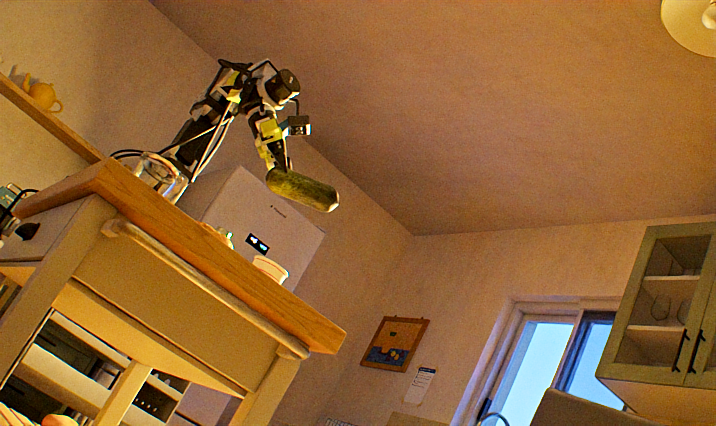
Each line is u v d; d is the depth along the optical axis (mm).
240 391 1213
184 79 4024
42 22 3518
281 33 3626
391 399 4036
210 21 3819
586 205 3742
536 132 3401
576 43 2798
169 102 3953
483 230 4490
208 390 3265
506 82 3188
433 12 3007
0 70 3362
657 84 2789
